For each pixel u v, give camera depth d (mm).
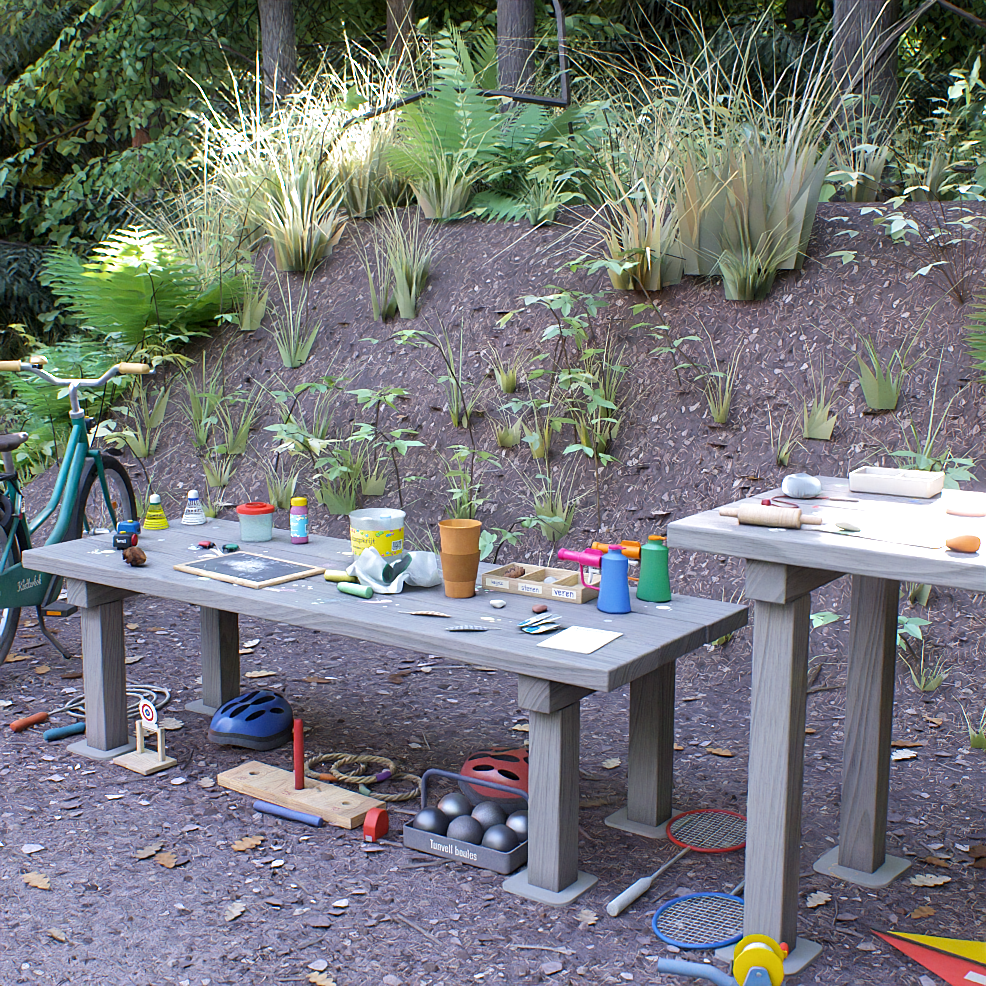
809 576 2350
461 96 5671
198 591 3041
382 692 3836
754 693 2372
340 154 6011
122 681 3403
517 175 5779
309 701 3759
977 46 9080
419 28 7951
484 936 2511
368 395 4902
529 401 4888
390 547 3214
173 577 3120
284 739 3454
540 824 2668
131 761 3303
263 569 3148
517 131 6151
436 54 9475
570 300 4764
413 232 5633
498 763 3064
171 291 5811
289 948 2463
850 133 7288
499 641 2640
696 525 2341
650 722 2936
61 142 9054
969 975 2387
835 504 2528
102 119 9279
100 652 3344
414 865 2788
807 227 4694
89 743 3415
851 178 4524
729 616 2836
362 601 2923
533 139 5779
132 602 4765
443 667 4061
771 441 4380
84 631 3367
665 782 2978
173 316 5795
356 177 5978
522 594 2977
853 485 2645
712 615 2828
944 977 2380
